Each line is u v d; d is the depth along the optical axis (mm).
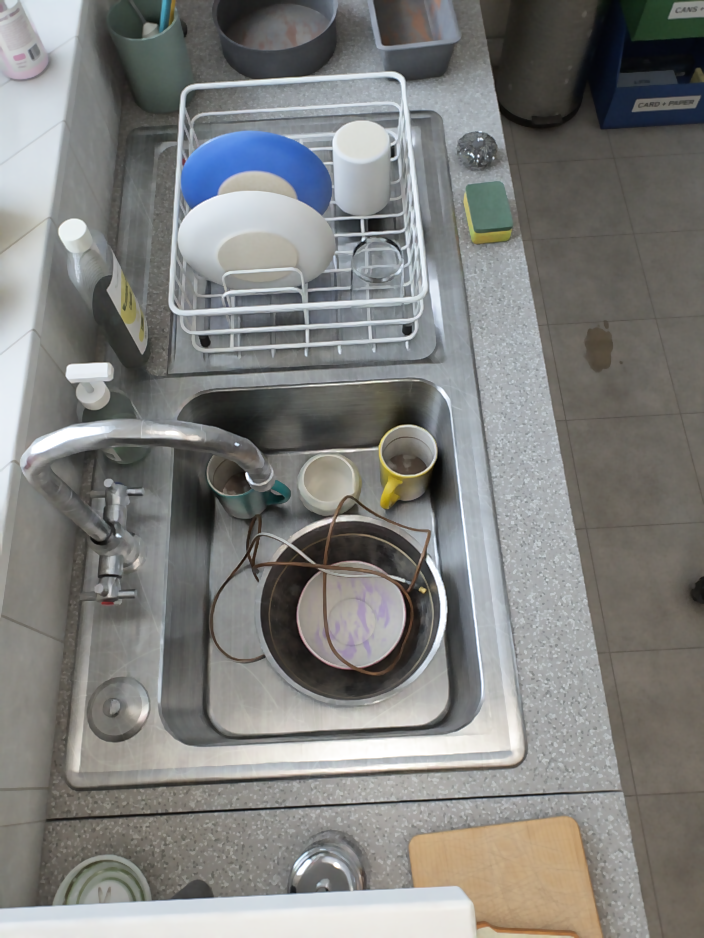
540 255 2119
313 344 922
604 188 2212
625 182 2219
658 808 1535
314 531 919
